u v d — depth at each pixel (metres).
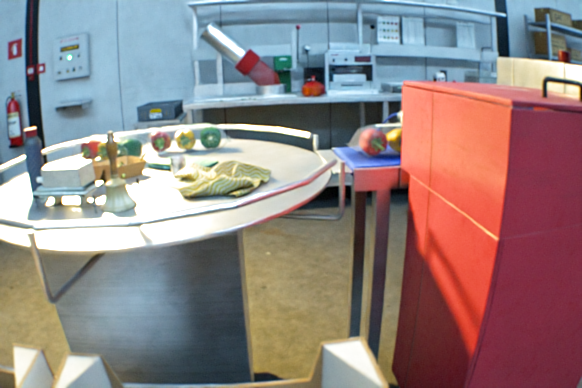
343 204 1.000
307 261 2.542
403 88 0.973
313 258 2.577
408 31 3.642
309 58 3.776
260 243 2.822
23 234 0.704
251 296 2.172
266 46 3.534
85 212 0.823
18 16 3.319
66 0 3.361
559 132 0.561
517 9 3.774
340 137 4.012
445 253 0.799
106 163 1.121
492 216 0.617
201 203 0.859
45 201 0.869
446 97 0.752
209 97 3.325
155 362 1.011
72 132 3.740
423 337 0.911
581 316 0.690
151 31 3.563
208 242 0.929
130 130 3.800
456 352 0.736
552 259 0.628
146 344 0.992
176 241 0.683
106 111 3.725
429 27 3.779
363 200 1.301
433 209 0.852
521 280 0.630
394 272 2.347
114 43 3.553
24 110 3.613
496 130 0.588
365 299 2.093
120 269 0.928
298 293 2.186
